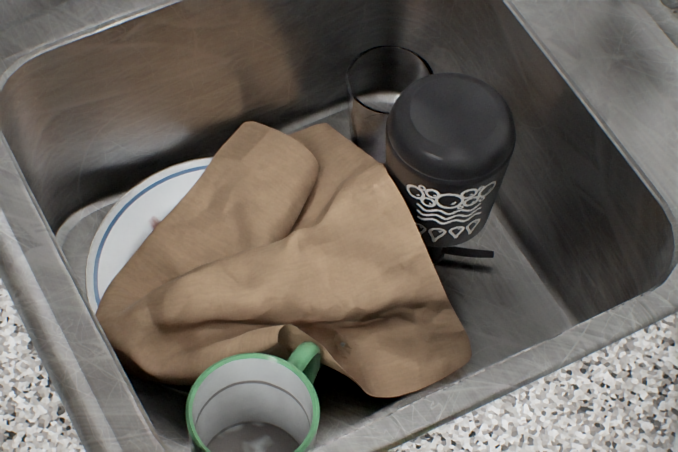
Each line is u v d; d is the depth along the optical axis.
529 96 1.050
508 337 1.091
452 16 1.108
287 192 1.100
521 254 1.128
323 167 1.135
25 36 1.003
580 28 1.021
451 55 1.132
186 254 1.106
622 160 0.971
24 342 0.883
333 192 1.121
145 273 1.098
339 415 1.054
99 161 1.109
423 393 1.060
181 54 1.067
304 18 1.102
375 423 0.860
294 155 1.111
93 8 1.017
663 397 0.877
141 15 1.019
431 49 1.151
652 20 1.027
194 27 1.053
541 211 1.093
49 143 1.066
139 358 1.018
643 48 1.013
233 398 1.007
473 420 0.866
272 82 1.138
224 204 1.116
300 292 1.010
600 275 1.048
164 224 1.115
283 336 1.011
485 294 1.109
